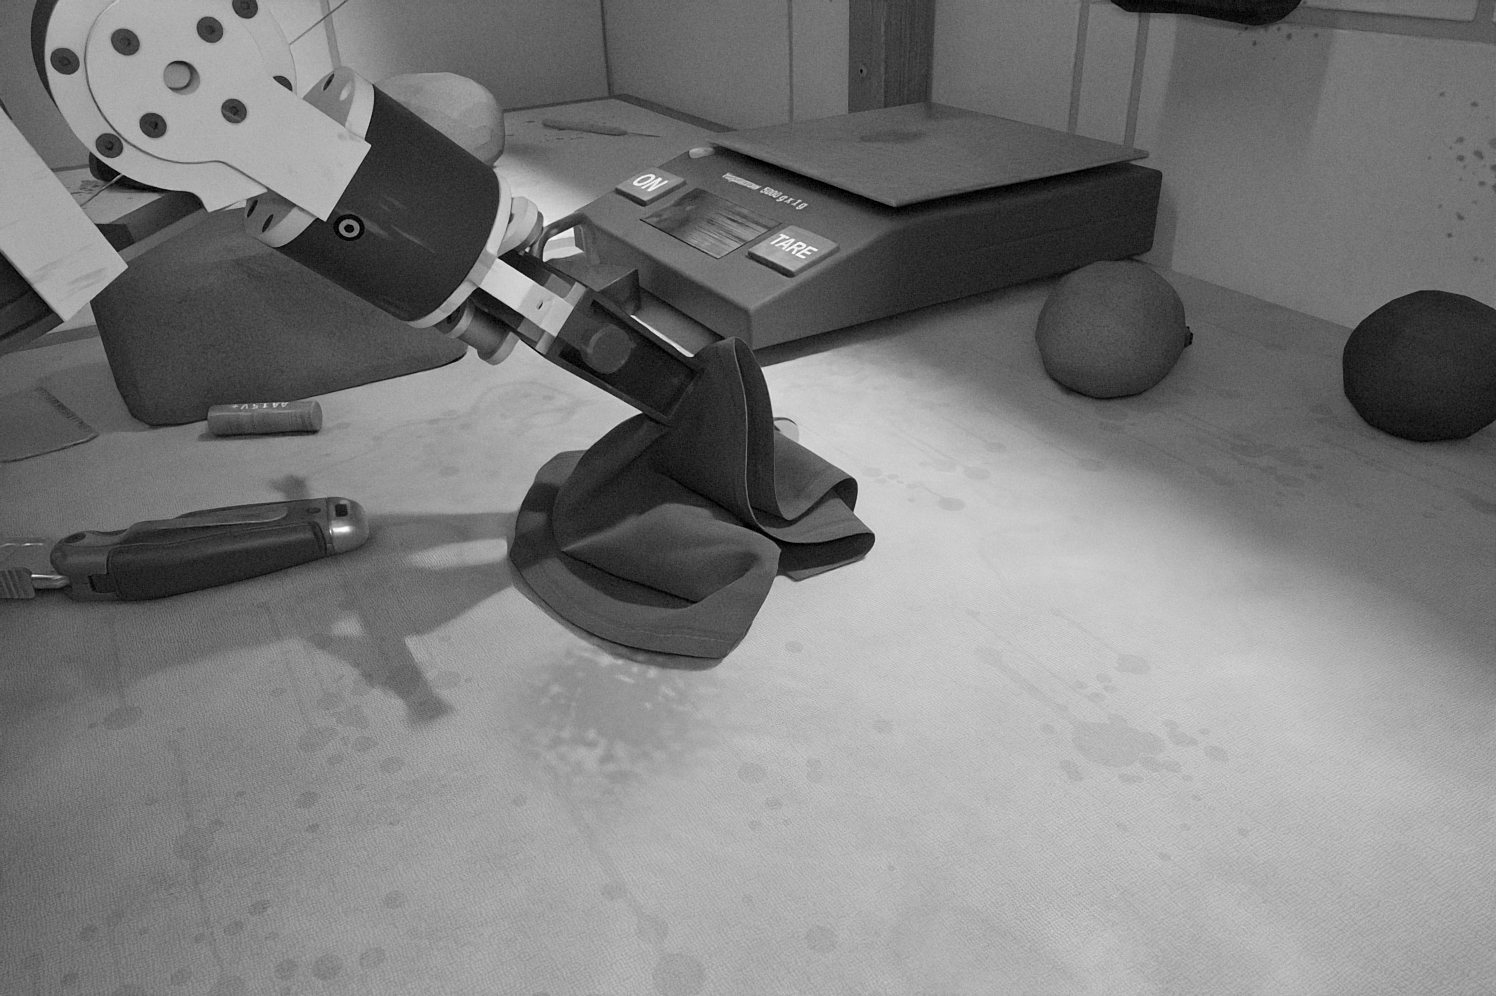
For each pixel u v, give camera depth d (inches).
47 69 10.51
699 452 17.20
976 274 25.10
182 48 10.83
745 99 43.68
